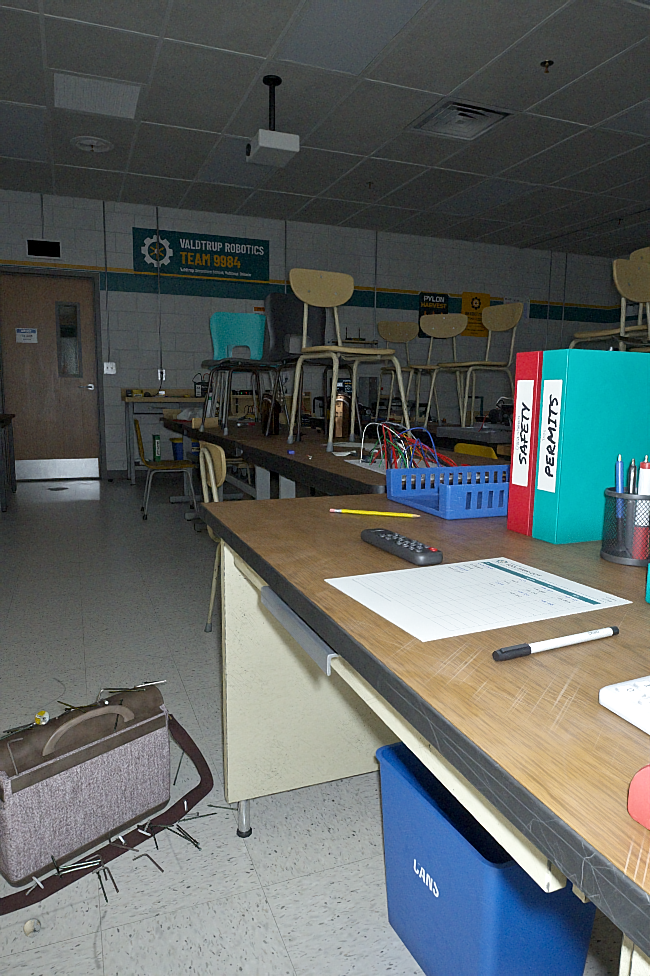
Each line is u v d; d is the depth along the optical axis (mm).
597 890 325
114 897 1252
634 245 8333
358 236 7716
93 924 1187
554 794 372
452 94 4184
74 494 6053
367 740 1510
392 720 626
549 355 985
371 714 1503
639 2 3168
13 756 1253
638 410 1020
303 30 3455
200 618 2806
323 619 676
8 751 1253
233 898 1255
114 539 4259
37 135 4931
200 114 4539
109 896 1254
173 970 1094
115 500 5754
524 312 8734
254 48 3649
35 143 5093
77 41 3586
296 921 1202
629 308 8896
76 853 1350
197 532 4501
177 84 4091
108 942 1148
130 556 3831
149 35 3511
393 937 1168
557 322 8962
